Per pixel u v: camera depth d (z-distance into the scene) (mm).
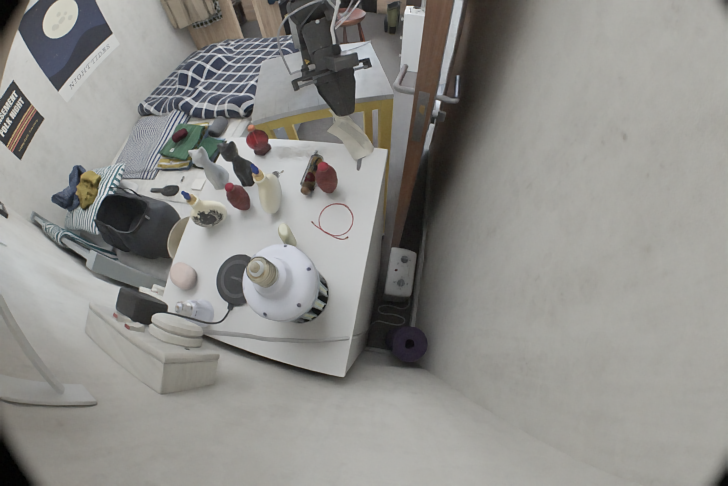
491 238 437
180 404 131
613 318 133
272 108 552
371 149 499
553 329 210
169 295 391
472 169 623
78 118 764
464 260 587
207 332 246
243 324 378
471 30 695
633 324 110
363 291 483
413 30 1711
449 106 1101
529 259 291
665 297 87
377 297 1356
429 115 540
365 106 587
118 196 819
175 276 379
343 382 388
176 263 391
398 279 1137
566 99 218
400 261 1168
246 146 521
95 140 971
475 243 525
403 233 1495
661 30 57
